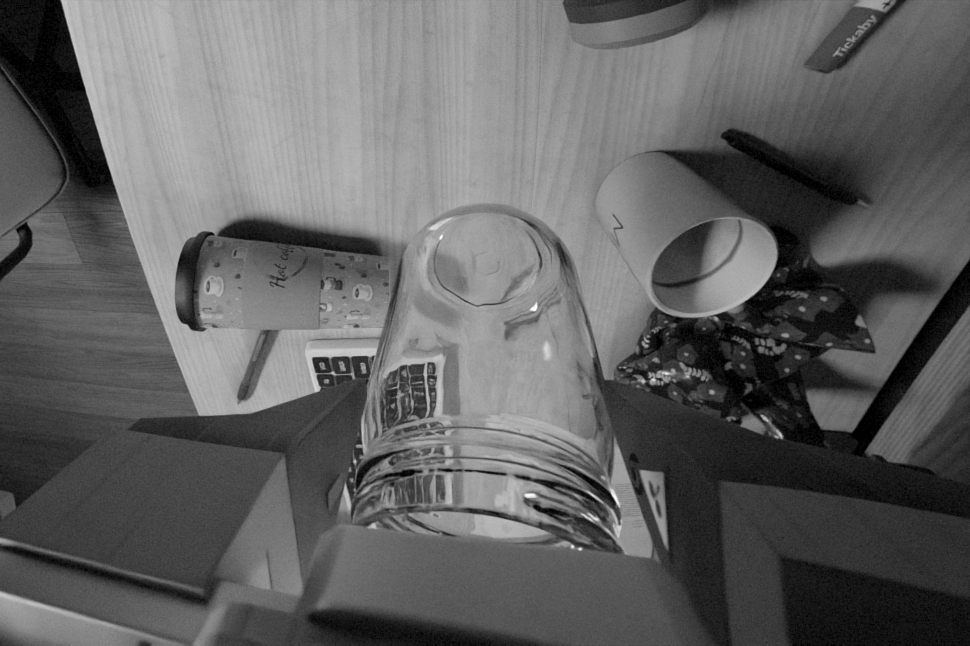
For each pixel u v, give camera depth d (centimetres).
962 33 27.6
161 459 7.7
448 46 32.2
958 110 29.5
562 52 31.4
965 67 28.4
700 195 27.0
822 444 34.3
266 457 7.7
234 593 5.2
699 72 30.6
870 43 28.4
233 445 8.5
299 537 8.0
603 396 11.8
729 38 29.4
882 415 45.7
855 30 26.9
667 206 27.6
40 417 185.2
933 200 32.3
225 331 46.4
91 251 139.3
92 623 5.0
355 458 50.5
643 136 33.1
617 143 33.5
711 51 29.9
